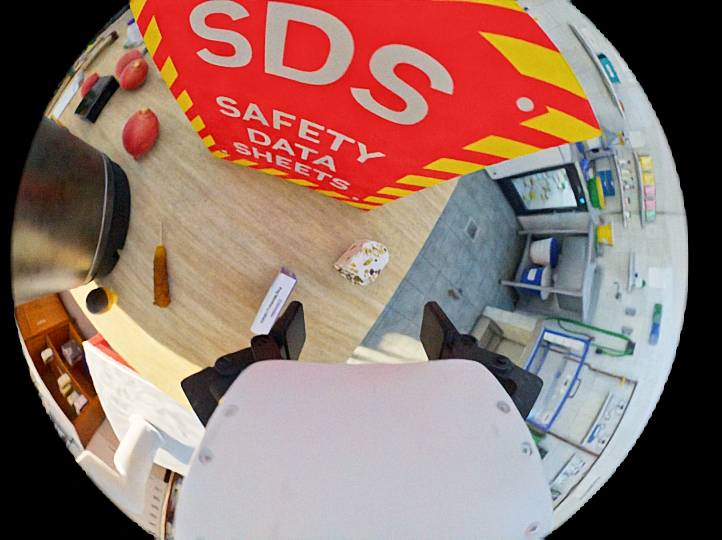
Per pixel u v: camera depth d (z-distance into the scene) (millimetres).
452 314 1496
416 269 1364
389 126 116
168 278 240
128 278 212
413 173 165
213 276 264
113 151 174
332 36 57
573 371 862
